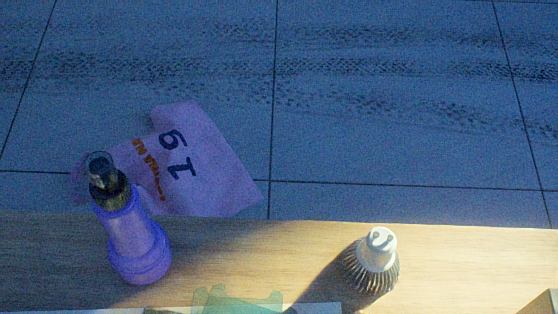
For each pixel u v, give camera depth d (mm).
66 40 1394
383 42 1421
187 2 1480
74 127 1251
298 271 429
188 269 427
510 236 451
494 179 1208
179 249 436
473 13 1489
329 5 1489
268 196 1171
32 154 1209
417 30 1448
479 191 1191
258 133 1255
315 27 1443
